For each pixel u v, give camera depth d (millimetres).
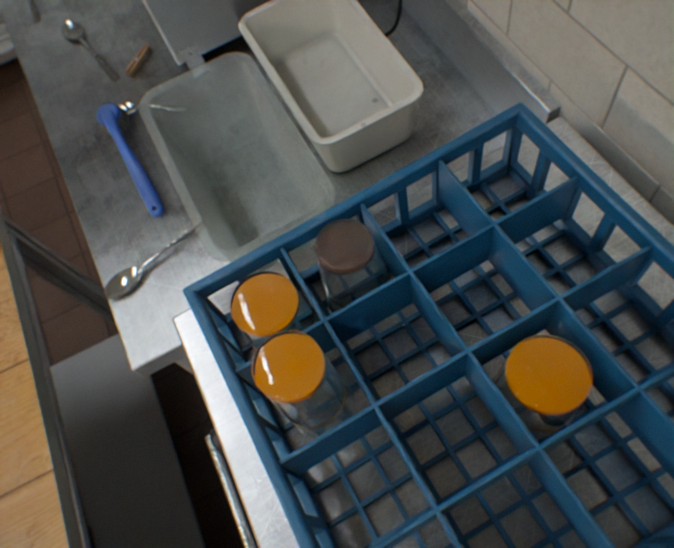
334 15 979
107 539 1381
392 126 836
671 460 472
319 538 520
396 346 610
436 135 886
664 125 604
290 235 563
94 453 1479
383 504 544
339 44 1000
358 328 576
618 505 512
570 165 551
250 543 651
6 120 2415
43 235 2121
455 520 528
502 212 656
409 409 578
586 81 682
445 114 901
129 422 1500
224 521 1578
